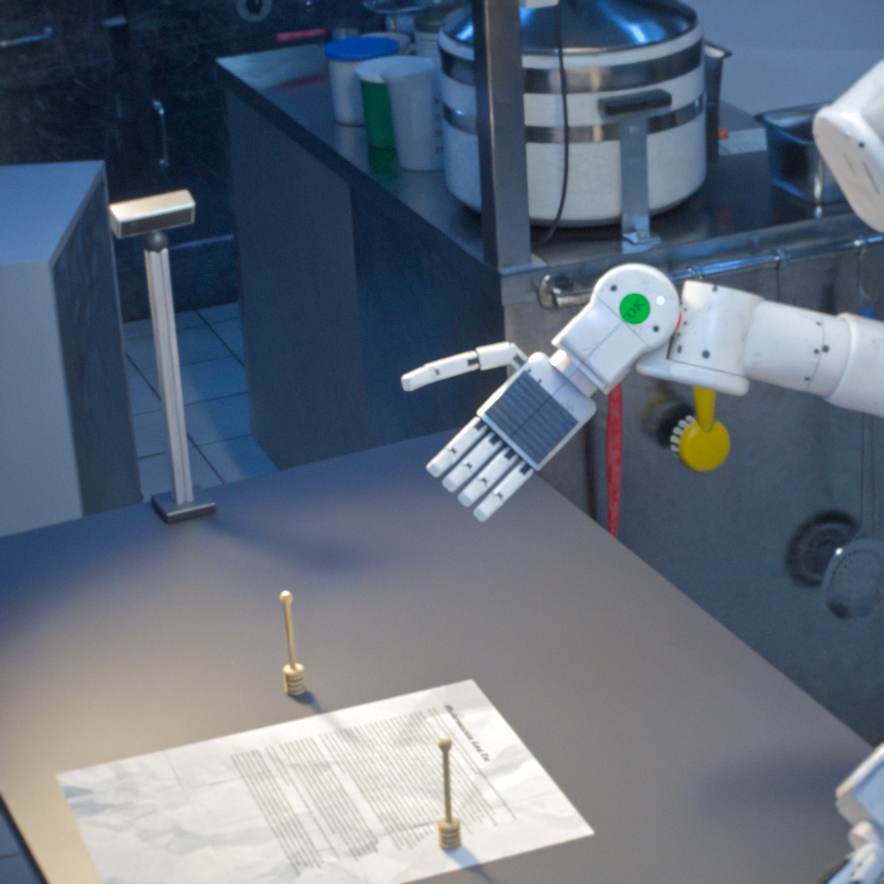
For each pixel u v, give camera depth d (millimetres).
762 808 2008
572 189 3055
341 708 2210
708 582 3279
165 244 2496
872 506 3342
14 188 3594
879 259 3182
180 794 2083
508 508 2590
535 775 2081
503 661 2276
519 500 2607
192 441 4756
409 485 2660
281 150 3805
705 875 1921
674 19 3063
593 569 2444
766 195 3216
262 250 4042
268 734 2172
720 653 2265
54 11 5002
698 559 3256
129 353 5223
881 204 2080
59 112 5095
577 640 2306
